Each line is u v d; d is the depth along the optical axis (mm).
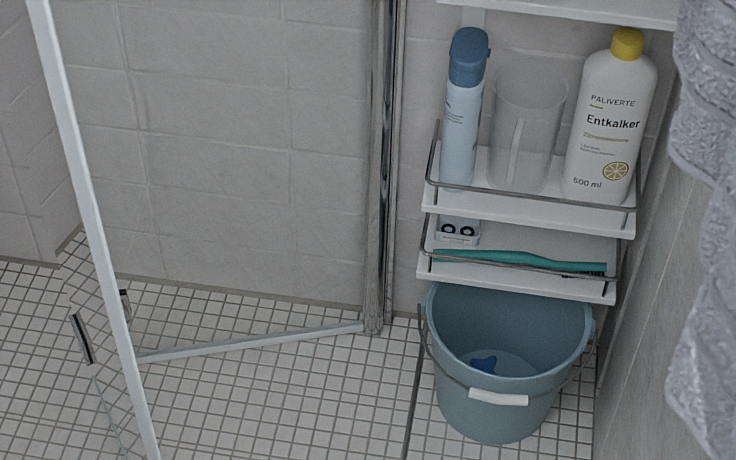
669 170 1127
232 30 1241
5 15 791
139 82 1327
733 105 562
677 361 497
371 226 1366
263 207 1457
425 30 1193
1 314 1579
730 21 534
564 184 1227
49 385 1495
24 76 812
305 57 1252
